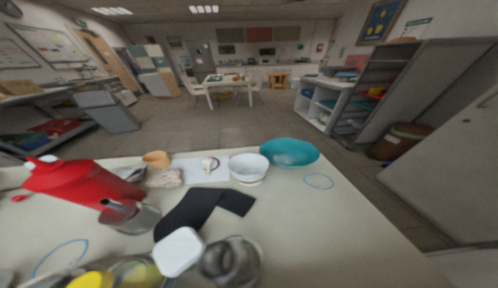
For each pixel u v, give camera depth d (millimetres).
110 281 151
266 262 236
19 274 234
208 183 388
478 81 1020
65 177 219
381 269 223
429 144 839
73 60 2696
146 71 4907
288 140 481
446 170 790
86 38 3061
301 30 4828
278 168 429
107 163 479
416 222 930
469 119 679
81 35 2966
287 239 264
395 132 1247
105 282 146
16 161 1435
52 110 2246
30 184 209
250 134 2040
